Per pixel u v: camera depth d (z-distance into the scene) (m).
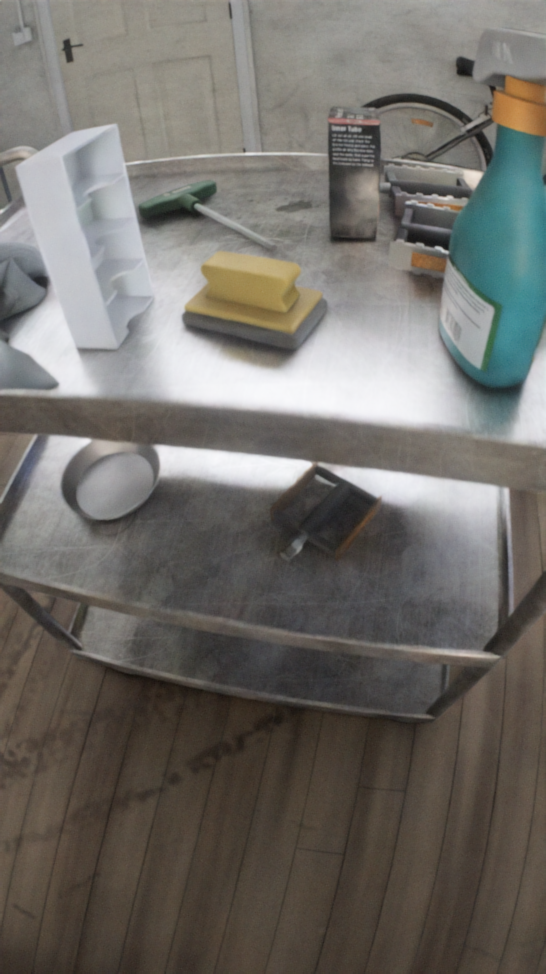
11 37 1.470
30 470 0.711
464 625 0.543
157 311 0.372
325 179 0.522
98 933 0.658
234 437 0.293
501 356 0.280
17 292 0.384
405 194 0.430
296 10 1.397
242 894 0.725
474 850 0.739
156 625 0.903
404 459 0.280
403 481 0.661
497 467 0.269
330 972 0.609
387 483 0.661
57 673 1.001
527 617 0.416
